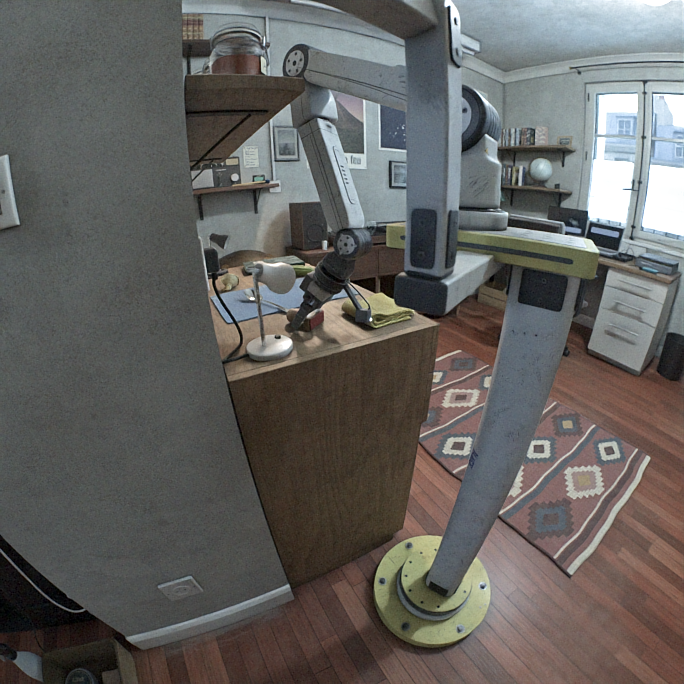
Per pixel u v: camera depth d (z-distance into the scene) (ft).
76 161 0.833
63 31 0.591
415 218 0.703
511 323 1.238
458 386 5.909
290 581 2.615
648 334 5.212
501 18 4.721
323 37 5.523
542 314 1.129
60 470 1.185
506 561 2.784
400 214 8.401
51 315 0.978
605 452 3.934
